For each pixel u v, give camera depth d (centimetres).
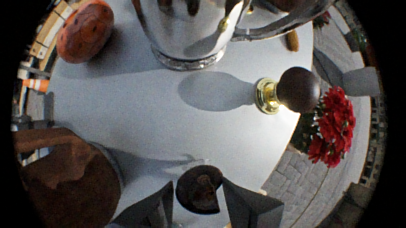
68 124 13.9
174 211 16.8
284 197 80.2
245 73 17.0
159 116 16.0
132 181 15.9
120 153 15.6
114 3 13.4
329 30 89.8
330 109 20.5
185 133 16.5
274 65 17.5
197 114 16.5
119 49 14.7
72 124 14.1
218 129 16.9
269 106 16.7
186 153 16.6
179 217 17.0
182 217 17.0
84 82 14.2
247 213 5.6
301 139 31.1
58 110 13.3
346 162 106.6
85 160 8.7
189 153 16.6
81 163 7.9
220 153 17.1
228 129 17.0
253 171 17.8
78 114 14.3
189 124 16.5
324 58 82.3
